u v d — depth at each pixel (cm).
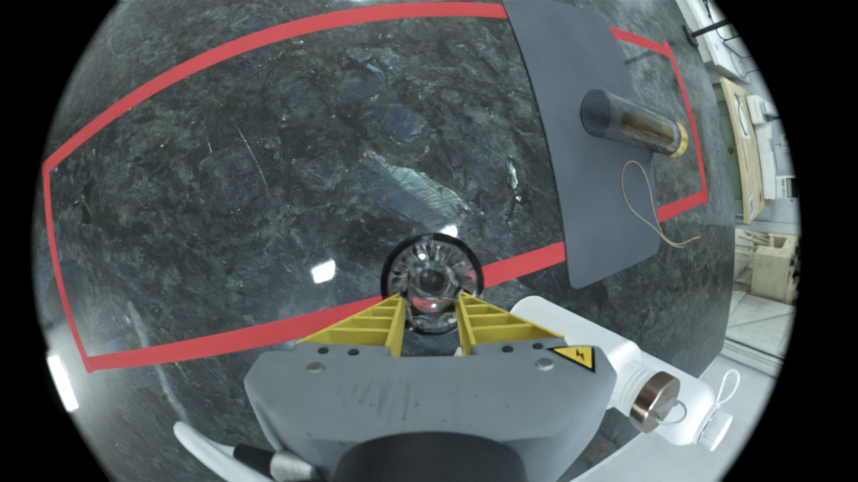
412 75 32.7
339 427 6.2
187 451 31.6
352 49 31.0
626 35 38.1
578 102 36.6
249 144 30.2
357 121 32.2
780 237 133.5
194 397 31.5
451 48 33.0
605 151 38.3
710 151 46.1
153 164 27.5
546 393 7.0
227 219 30.6
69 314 24.8
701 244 47.2
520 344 11.0
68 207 23.6
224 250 30.9
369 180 33.2
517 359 8.8
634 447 101.0
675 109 42.0
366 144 32.7
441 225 35.3
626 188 39.7
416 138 33.6
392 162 33.5
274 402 7.0
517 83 35.1
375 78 31.9
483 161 35.4
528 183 36.7
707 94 45.3
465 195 35.4
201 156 29.0
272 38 28.8
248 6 27.1
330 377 8.2
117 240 27.1
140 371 29.2
